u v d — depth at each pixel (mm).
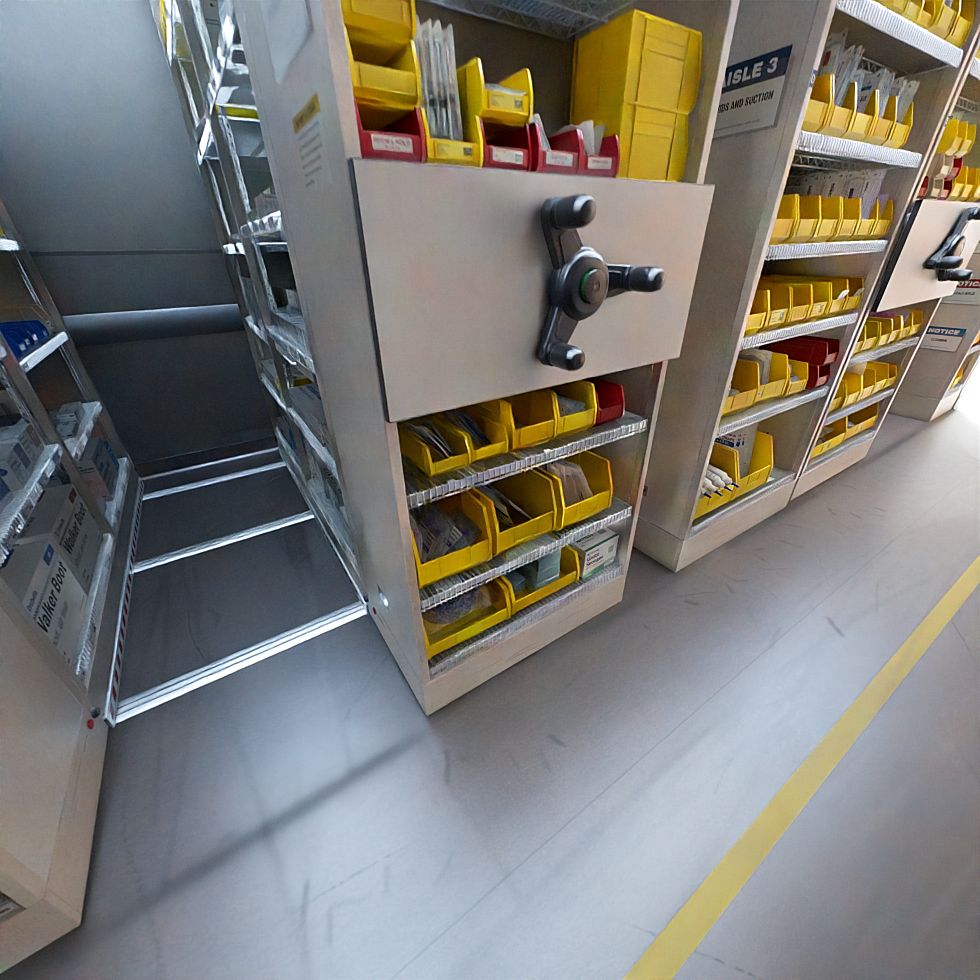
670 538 1753
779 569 1792
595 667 1395
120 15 1900
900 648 1437
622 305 946
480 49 1014
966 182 1791
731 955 832
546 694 1315
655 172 934
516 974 816
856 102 1186
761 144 1132
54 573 1274
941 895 904
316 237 808
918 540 1943
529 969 821
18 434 1392
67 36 1848
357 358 809
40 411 1516
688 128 954
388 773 1128
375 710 1282
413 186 621
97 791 1074
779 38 1045
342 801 1074
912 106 1369
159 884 944
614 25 795
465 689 1284
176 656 1472
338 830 1021
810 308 1515
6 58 1790
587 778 1107
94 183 2053
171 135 2125
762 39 1072
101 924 892
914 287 1839
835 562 1823
